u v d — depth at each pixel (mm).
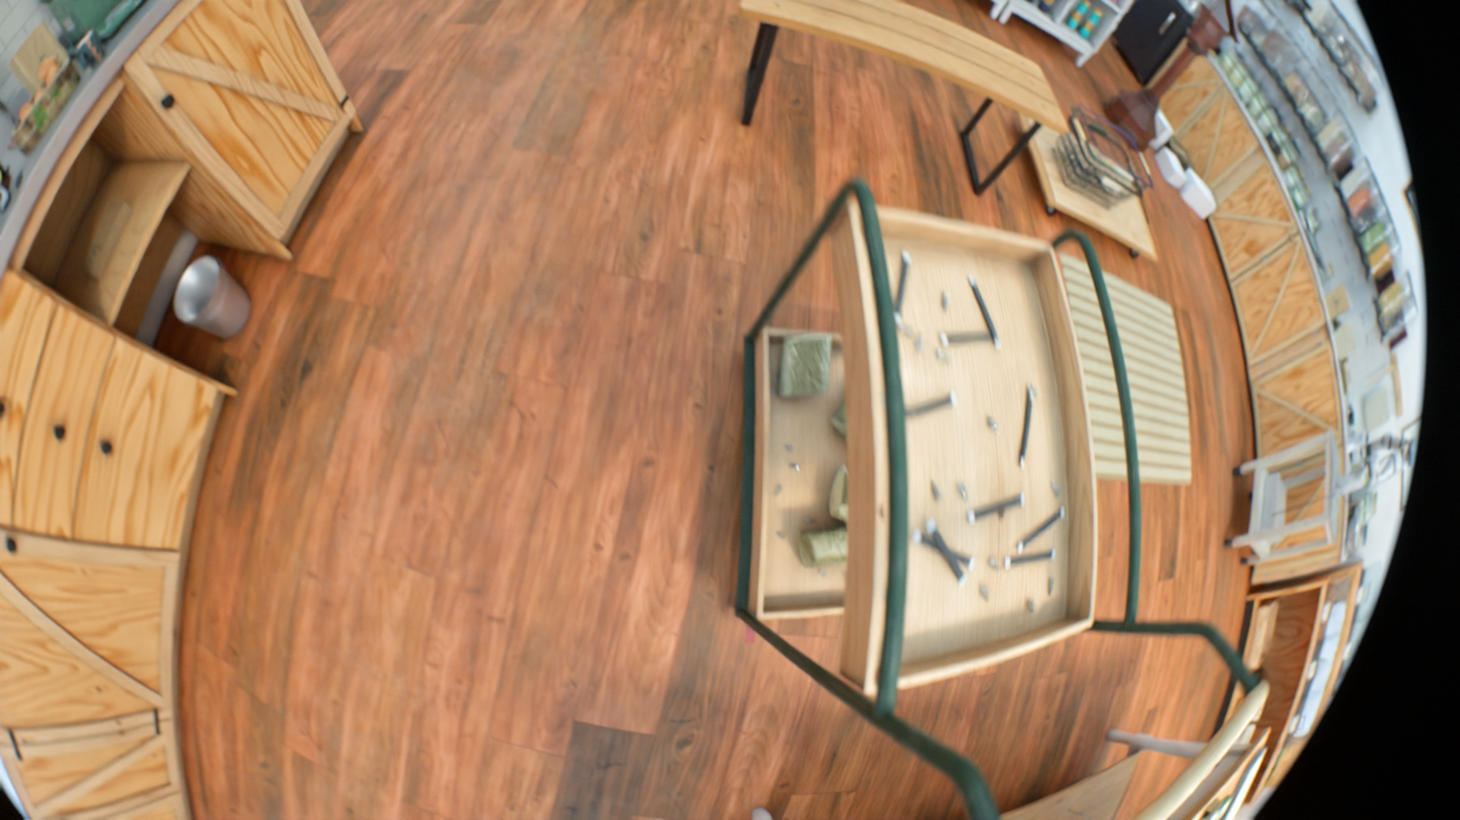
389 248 1291
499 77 1562
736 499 1075
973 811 149
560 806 765
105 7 467
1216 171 1467
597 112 1497
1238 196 1281
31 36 261
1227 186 1382
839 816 738
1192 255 1494
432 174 1392
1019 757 739
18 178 328
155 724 525
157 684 606
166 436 816
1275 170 887
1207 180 1570
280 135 1067
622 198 1369
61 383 482
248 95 895
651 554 1024
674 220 1346
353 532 1001
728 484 1087
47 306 435
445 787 760
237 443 1055
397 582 965
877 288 469
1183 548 937
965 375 569
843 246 610
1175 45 1621
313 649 871
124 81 513
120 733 376
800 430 991
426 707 849
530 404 1143
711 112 1514
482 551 1009
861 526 479
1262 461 820
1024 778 698
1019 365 576
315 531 991
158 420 788
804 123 1518
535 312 1231
